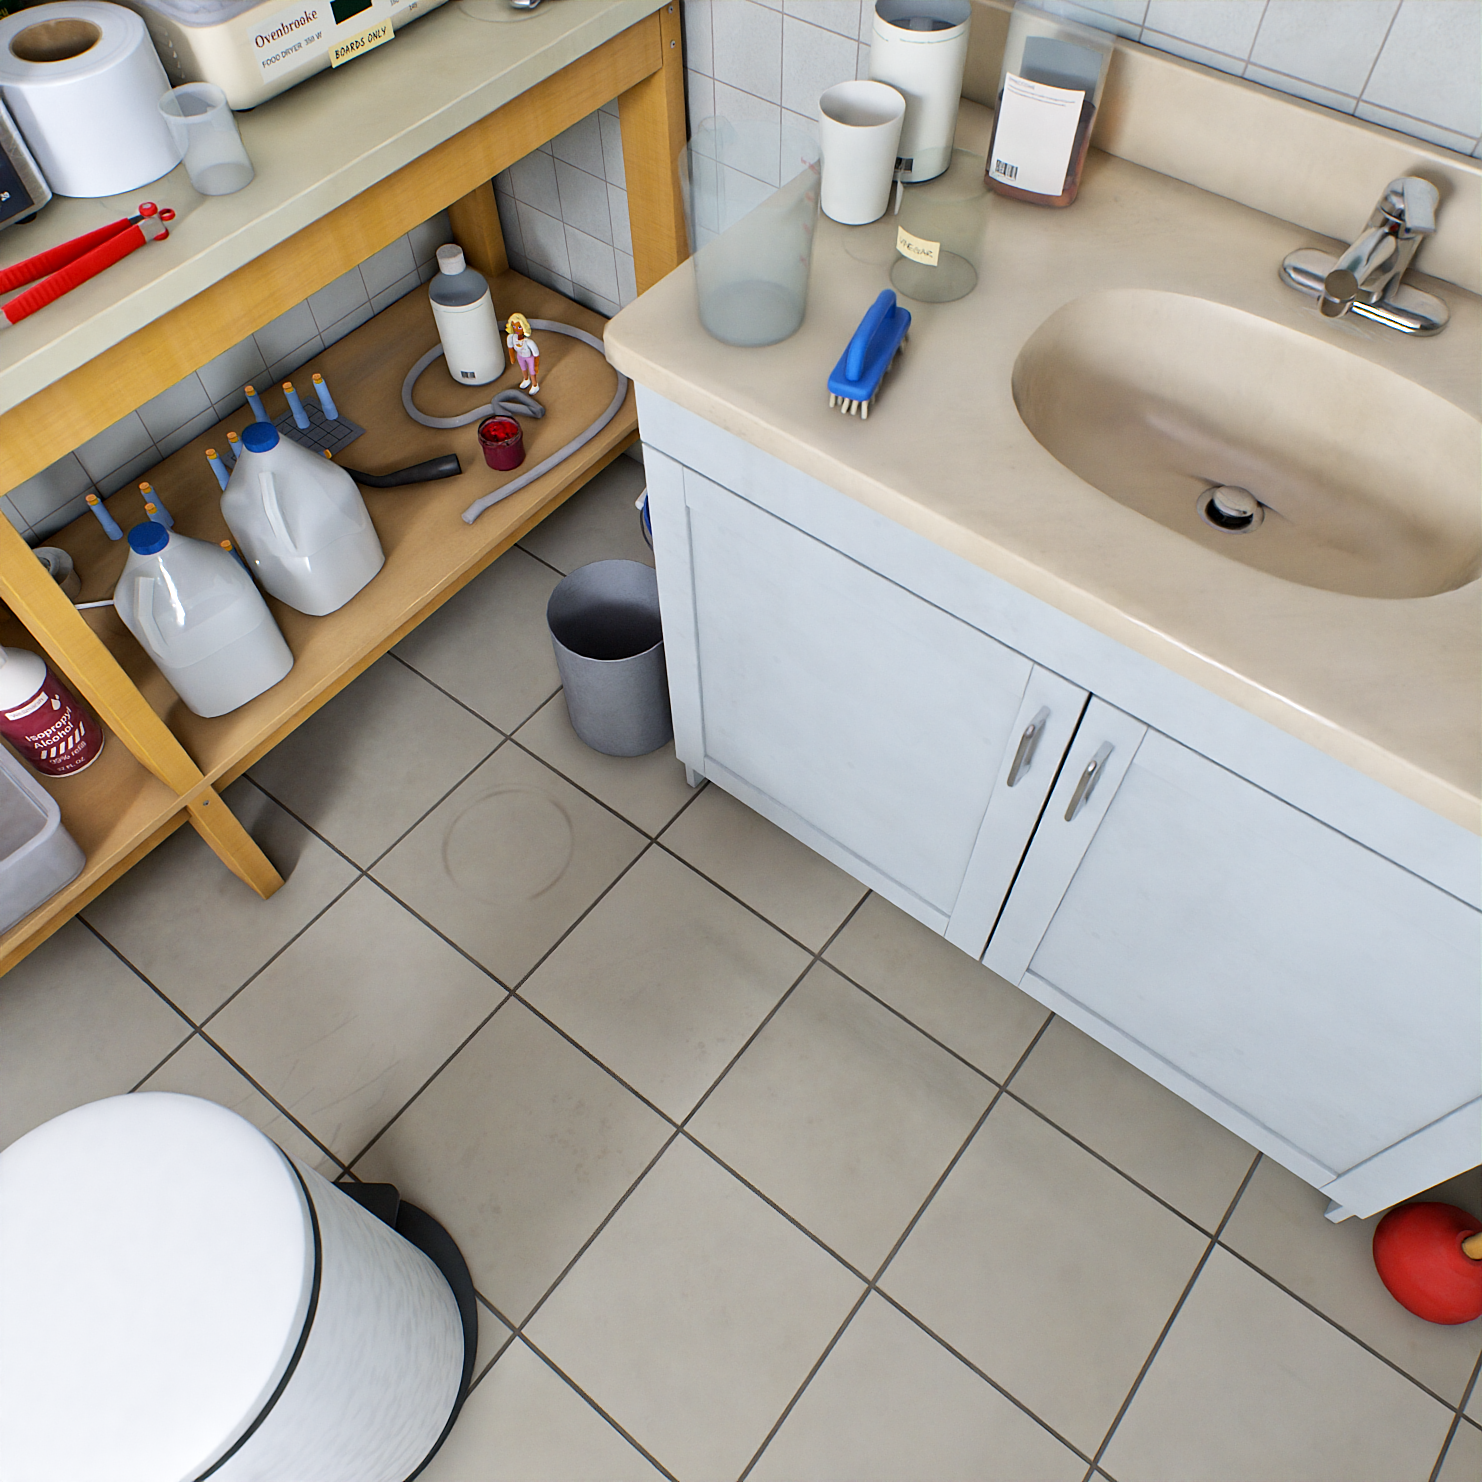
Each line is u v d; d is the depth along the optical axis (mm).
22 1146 936
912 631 1132
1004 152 1130
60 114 1048
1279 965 1137
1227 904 1123
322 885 1722
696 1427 1343
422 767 1831
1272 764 945
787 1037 1590
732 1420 1347
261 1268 881
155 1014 1618
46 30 1088
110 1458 815
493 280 2005
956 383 1019
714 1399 1358
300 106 1198
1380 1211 1461
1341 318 1060
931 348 1044
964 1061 1571
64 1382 838
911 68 1080
